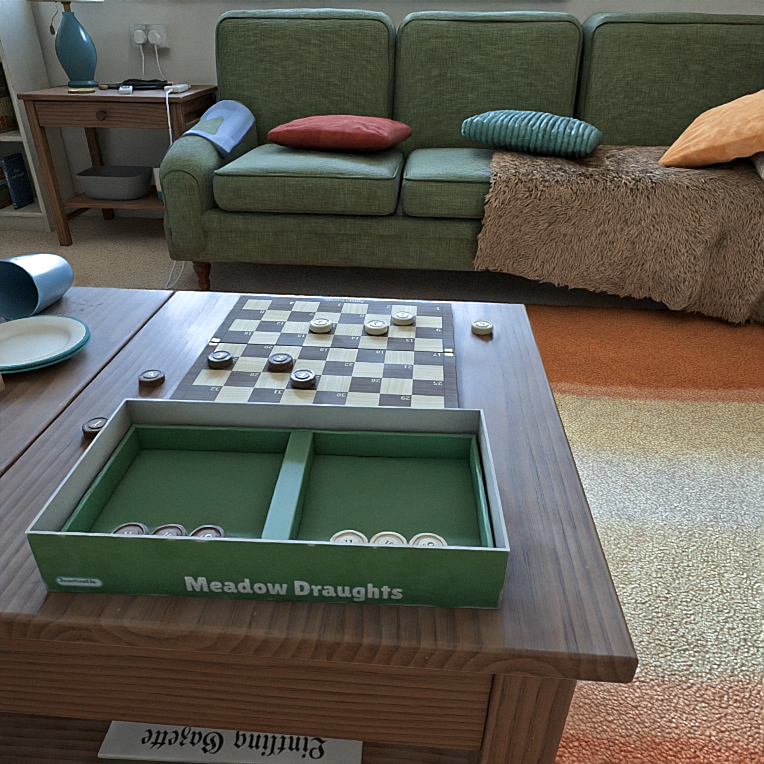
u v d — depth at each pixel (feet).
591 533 1.724
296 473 1.757
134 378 2.437
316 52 7.627
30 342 2.620
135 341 2.714
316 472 1.908
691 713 2.814
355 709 1.736
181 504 1.776
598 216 6.008
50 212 8.972
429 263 6.505
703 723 2.772
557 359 5.739
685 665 3.022
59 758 2.237
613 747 2.676
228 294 3.185
